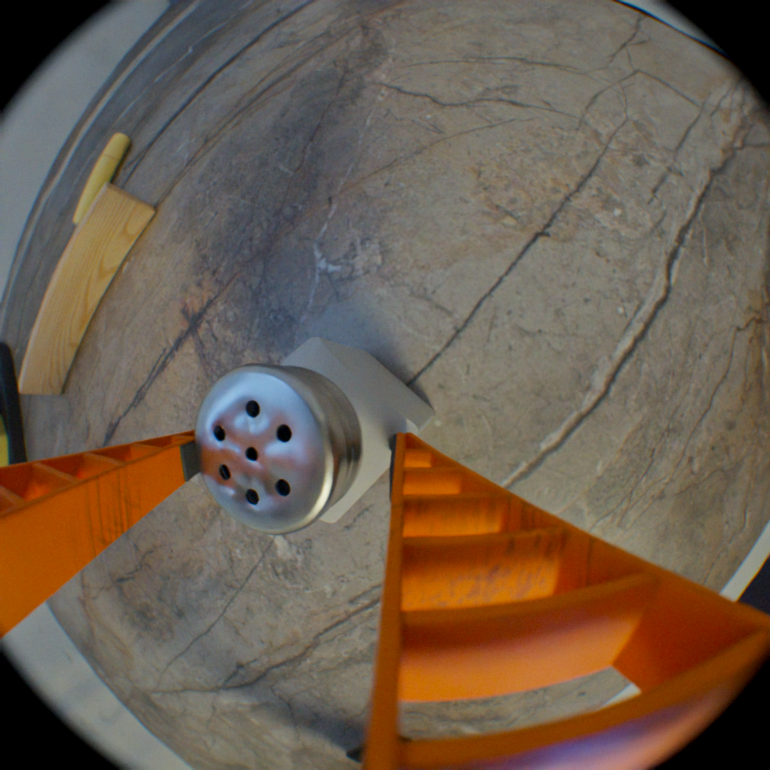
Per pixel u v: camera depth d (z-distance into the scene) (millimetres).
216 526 187
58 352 210
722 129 106
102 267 198
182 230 195
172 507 197
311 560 172
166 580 204
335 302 168
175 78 219
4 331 330
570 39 130
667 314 130
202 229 190
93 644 275
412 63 158
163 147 209
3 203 261
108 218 171
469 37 148
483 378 153
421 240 158
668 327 130
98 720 224
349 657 168
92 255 181
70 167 276
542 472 146
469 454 154
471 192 153
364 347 165
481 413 153
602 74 128
